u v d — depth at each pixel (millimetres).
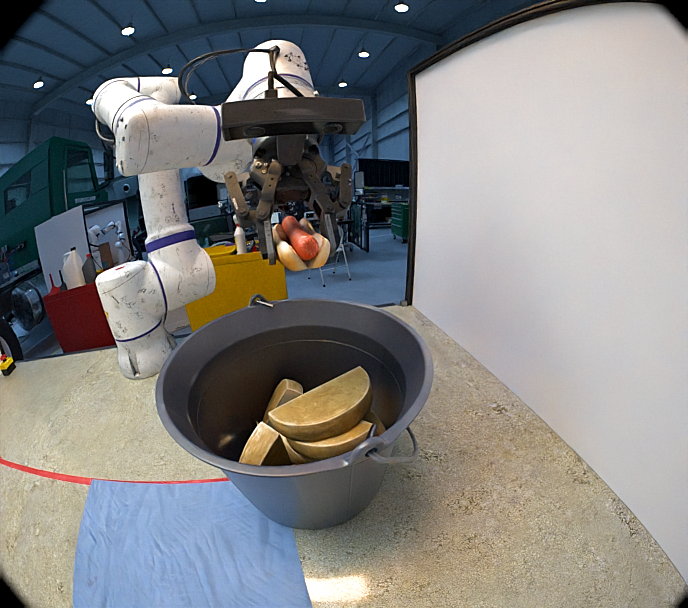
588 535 194
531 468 342
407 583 213
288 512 246
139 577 157
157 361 591
